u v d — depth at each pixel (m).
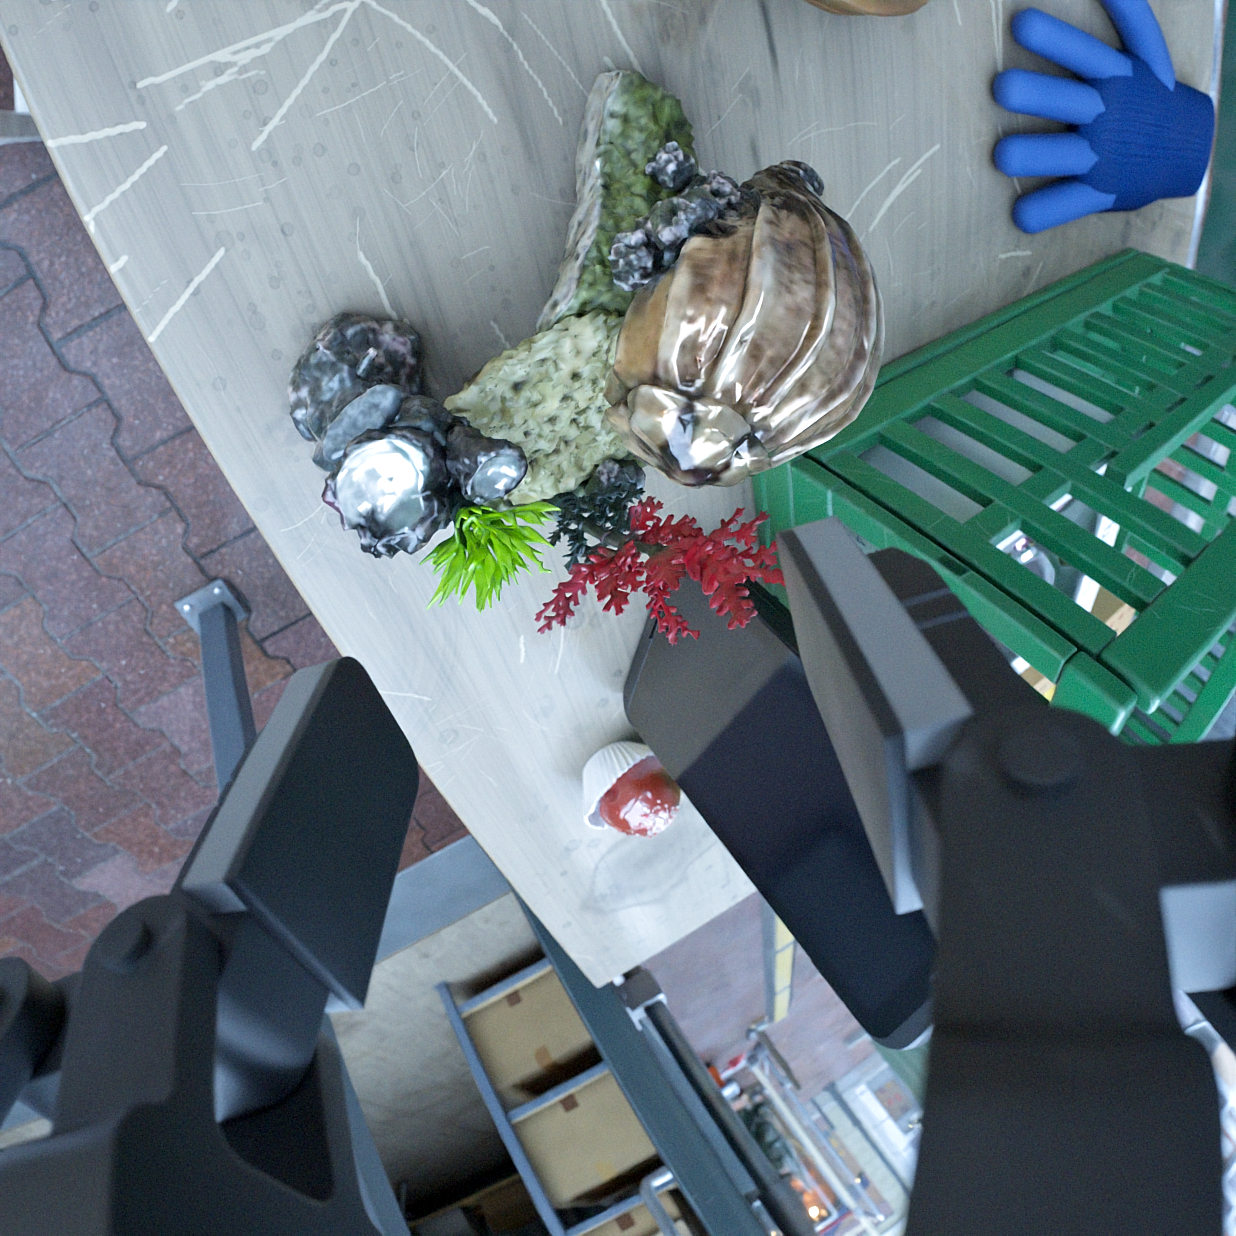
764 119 0.200
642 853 0.440
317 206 0.161
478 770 0.317
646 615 0.311
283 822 0.064
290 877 0.062
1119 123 0.244
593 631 0.301
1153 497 2.965
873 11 0.156
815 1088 12.942
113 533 0.957
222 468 0.189
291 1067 0.055
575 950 0.484
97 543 0.952
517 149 0.175
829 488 0.244
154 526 0.986
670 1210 1.659
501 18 0.151
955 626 0.059
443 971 2.167
